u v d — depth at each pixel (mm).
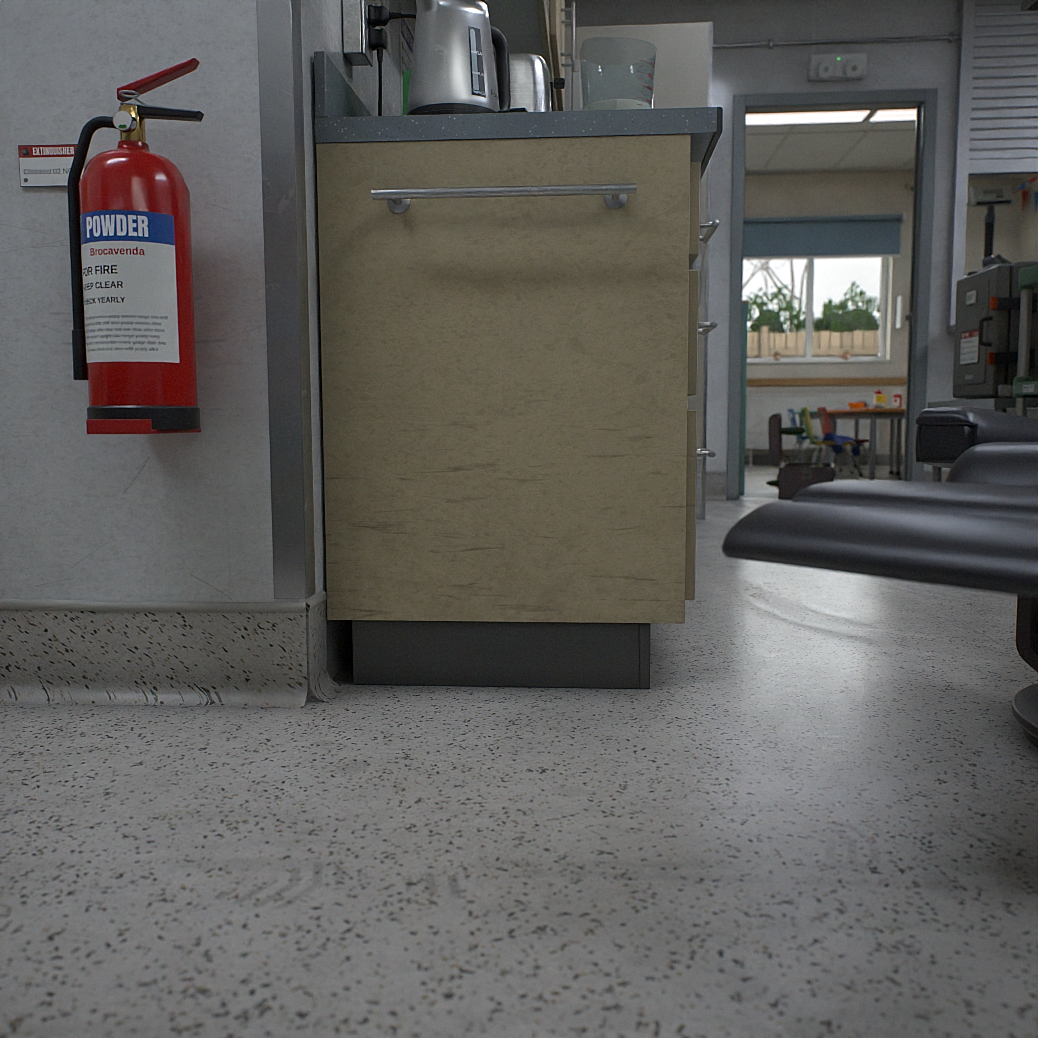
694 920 893
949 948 846
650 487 1617
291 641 1578
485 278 1605
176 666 1596
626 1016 751
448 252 1606
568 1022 744
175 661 1595
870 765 1289
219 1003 770
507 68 1794
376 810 1147
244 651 1585
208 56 1506
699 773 1261
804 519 915
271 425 1550
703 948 846
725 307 5426
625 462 1616
